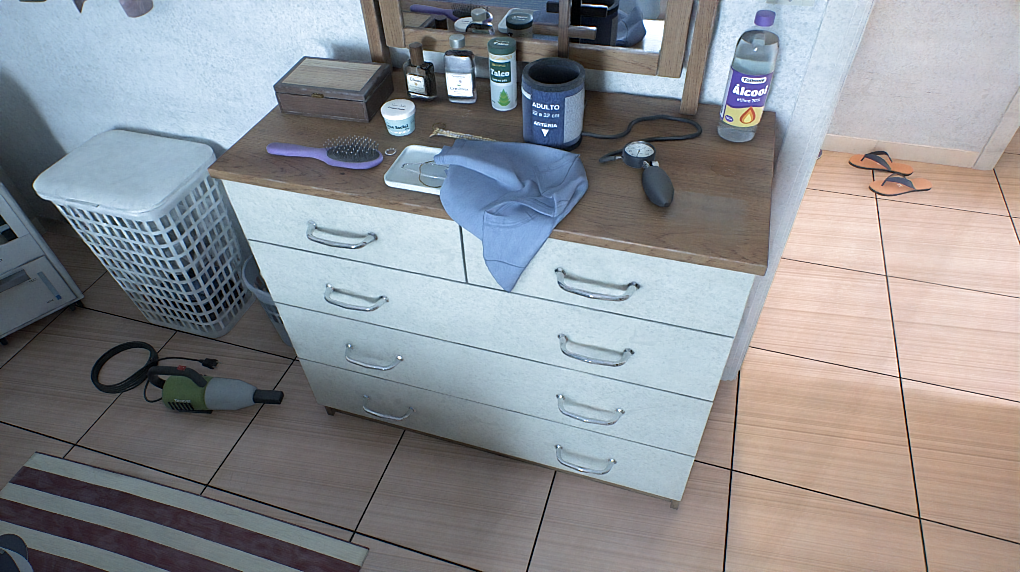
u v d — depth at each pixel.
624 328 1.158
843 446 1.689
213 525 1.592
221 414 1.837
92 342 2.053
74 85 1.859
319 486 1.666
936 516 1.549
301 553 1.534
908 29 2.261
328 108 1.289
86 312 2.149
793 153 1.308
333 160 1.173
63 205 1.723
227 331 2.052
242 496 1.657
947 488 1.597
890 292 2.068
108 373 1.961
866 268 2.151
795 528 1.540
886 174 2.510
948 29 2.225
